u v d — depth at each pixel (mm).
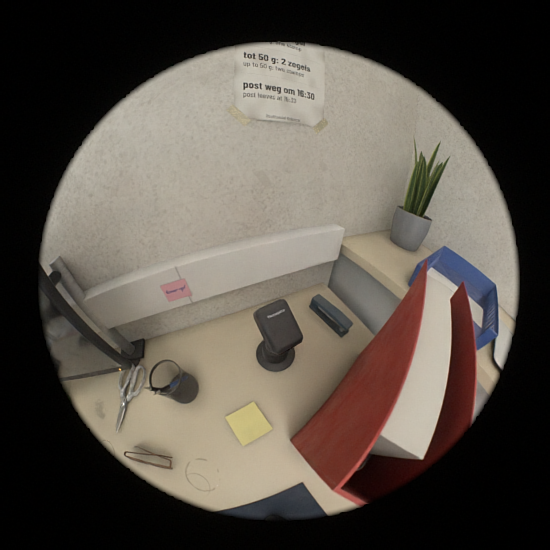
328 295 571
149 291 285
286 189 344
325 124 263
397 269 380
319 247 438
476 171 211
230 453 207
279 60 130
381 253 444
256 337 441
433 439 50
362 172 393
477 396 136
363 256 424
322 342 427
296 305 535
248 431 244
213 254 319
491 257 259
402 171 453
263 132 240
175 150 196
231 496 128
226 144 230
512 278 185
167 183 226
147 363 342
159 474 128
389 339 173
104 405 205
